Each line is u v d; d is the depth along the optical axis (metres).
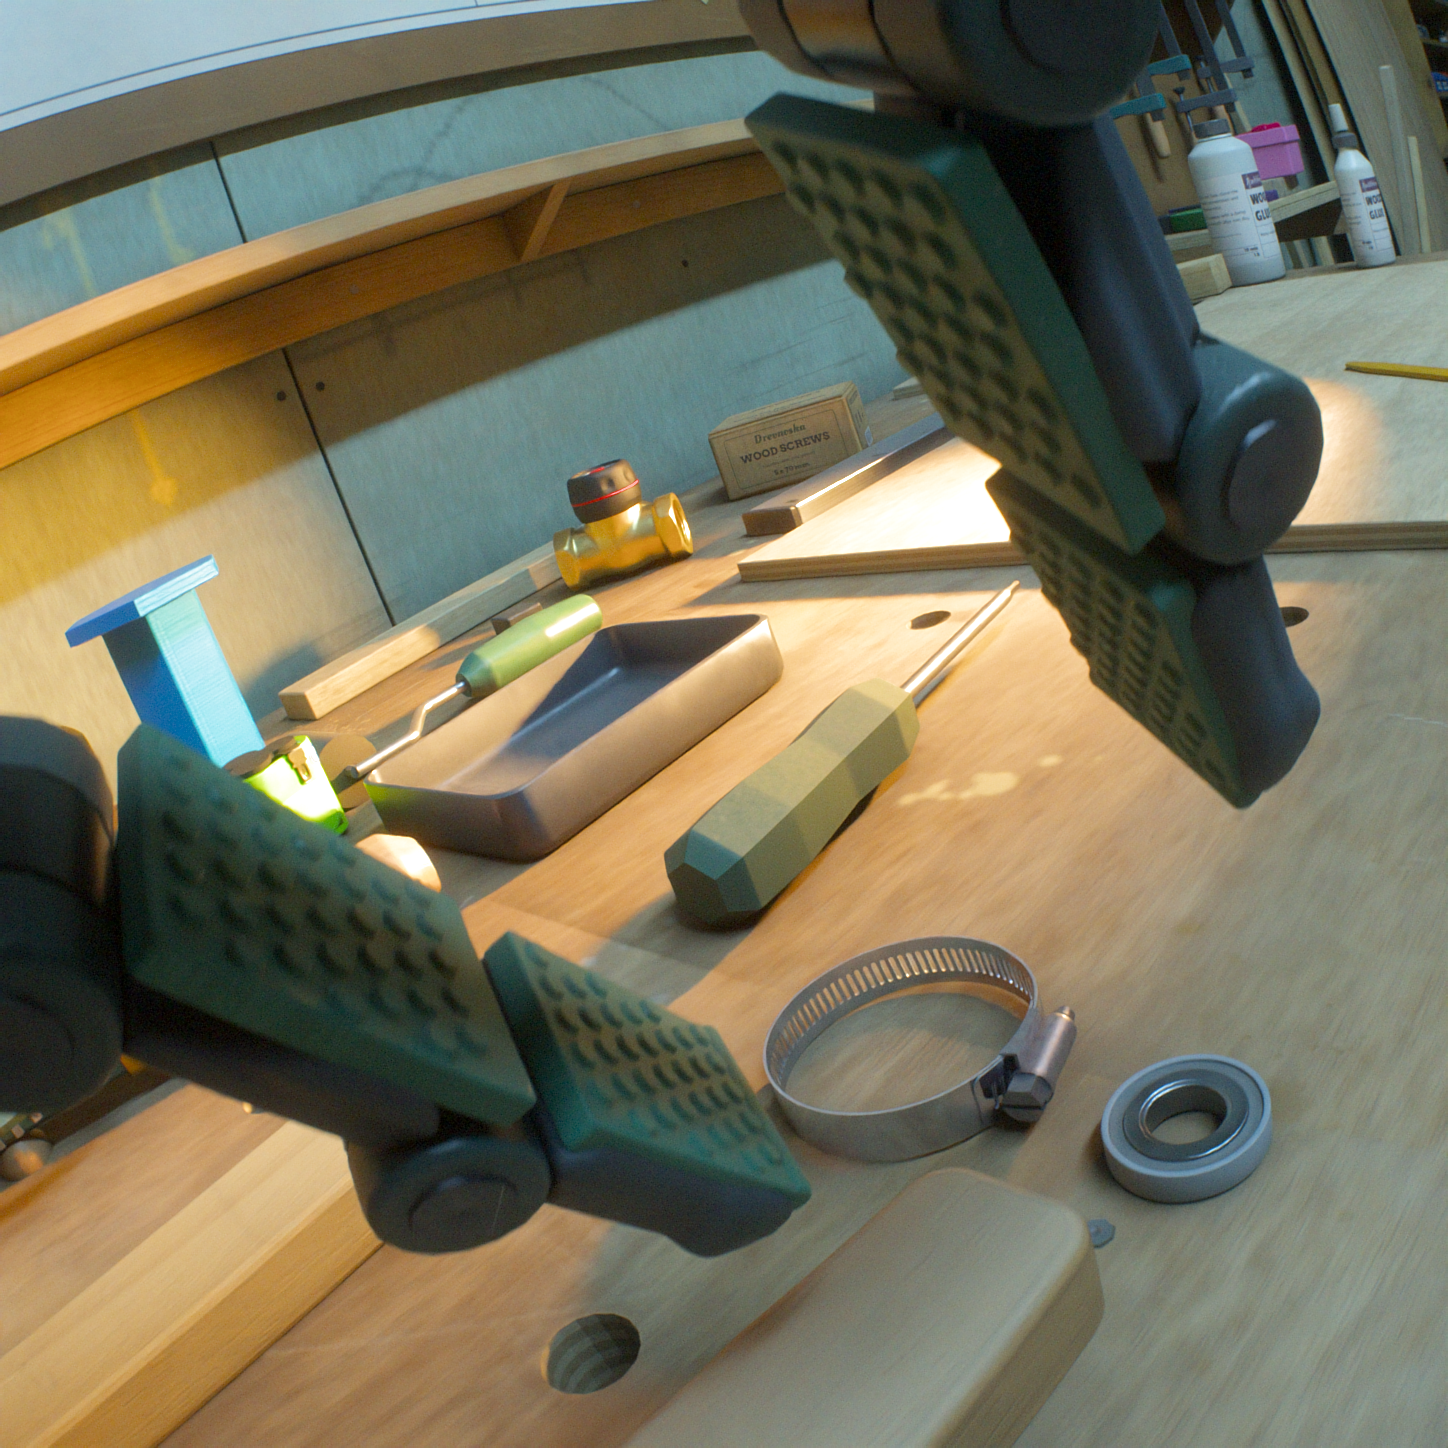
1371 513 0.399
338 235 0.694
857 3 0.056
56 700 0.689
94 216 0.676
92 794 0.074
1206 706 0.093
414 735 0.531
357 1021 0.072
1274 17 1.992
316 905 0.079
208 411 0.751
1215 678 0.090
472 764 0.495
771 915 0.315
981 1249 0.139
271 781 0.453
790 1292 0.144
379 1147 0.081
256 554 0.784
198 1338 0.194
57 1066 0.061
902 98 0.071
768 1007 0.275
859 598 0.553
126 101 0.665
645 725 0.425
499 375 0.911
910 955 0.275
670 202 0.989
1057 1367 0.132
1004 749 0.358
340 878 0.086
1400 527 0.384
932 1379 0.122
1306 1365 0.136
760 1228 0.107
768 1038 0.241
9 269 0.639
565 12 0.908
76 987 0.059
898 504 0.652
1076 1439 0.141
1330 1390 0.130
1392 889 0.227
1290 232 1.862
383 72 0.800
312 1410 0.187
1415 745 0.272
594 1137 0.089
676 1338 0.186
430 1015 0.081
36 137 0.625
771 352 1.110
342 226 0.696
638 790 0.427
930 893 0.298
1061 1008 0.222
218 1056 0.069
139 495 0.722
